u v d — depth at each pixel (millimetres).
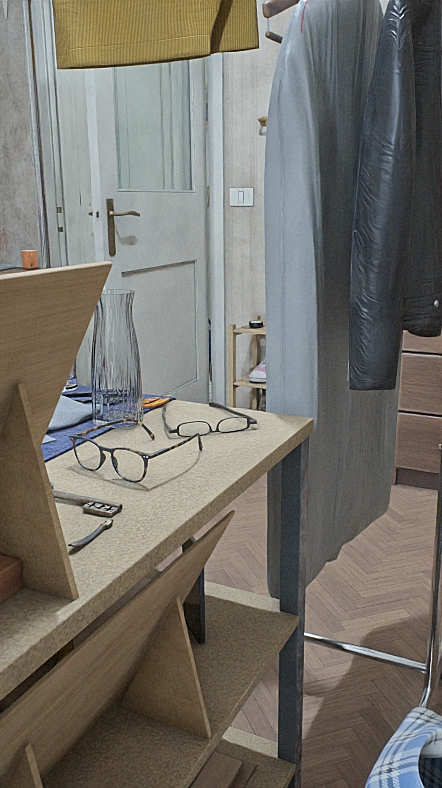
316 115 1097
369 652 1542
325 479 1374
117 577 675
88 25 1458
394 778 951
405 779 938
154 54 1412
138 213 2728
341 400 1365
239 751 1322
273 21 3052
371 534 2408
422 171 1116
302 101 1078
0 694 544
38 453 613
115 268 2724
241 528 2458
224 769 1254
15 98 3723
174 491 868
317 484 1273
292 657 1239
